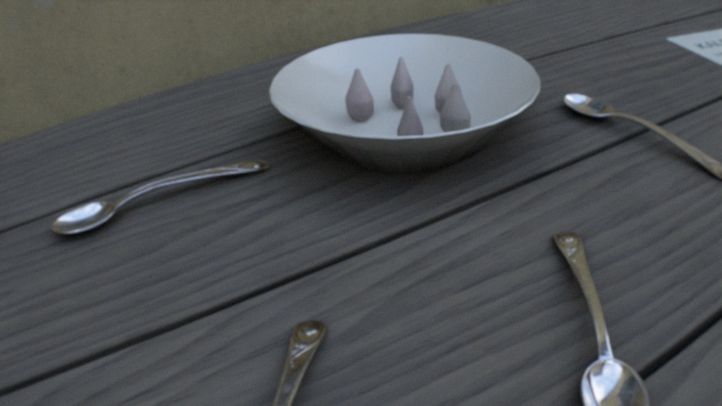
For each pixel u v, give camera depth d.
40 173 0.442
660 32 0.620
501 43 0.596
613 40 0.599
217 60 0.602
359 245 0.352
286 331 0.299
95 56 0.537
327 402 0.263
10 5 0.476
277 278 0.333
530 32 0.620
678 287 0.305
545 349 0.280
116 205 0.381
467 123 0.423
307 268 0.339
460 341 0.288
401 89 0.462
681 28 0.632
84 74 0.538
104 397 0.267
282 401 0.249
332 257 0.345
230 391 0.270
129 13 0.537
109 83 0.555
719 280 0.306
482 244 0.346
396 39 0.501
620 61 0.553
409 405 0.260
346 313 0.308
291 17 0.622
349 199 0.389
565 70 0.537
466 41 0.487
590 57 0.561
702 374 0.257
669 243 0.335
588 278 0.301
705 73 0.529
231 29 0.596
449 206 0.377
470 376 0.270
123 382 0.274
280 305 0.314
